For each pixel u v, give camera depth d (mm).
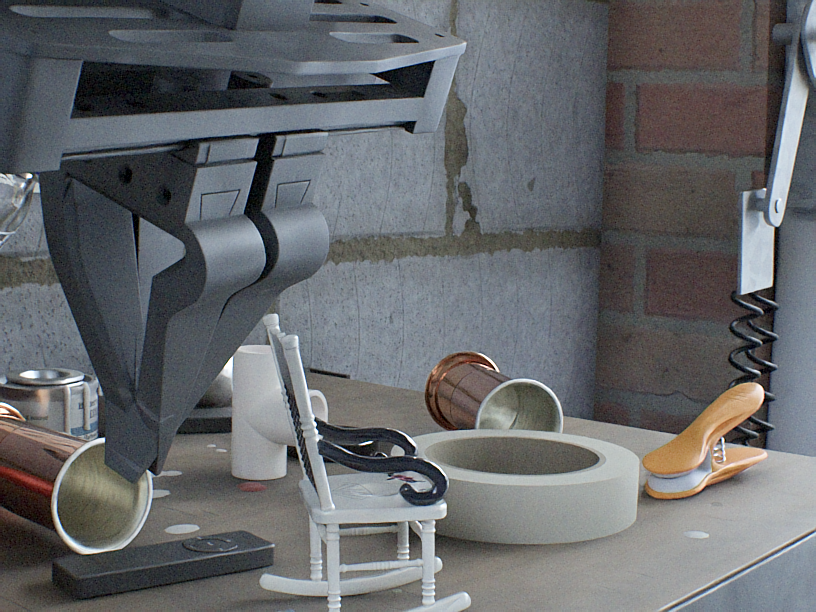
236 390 652
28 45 224
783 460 721
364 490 466
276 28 288
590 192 1258
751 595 535
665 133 1228
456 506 564
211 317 304
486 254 1140
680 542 564
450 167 1091
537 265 1200
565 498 559
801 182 1144
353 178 1003
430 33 342
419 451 613
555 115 1202
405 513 440
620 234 1266
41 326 799
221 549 508
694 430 653
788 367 1197
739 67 1175
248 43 270
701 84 1200
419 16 1044
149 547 508
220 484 642
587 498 563
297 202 310
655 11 1224
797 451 1197
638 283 1257
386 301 1045
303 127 302
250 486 639
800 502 632
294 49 277
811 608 589
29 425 555
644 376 1260
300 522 582
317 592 483
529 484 557
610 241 1273
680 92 1215
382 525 581
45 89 232
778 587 556
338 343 1007
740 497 641
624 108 1253
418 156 1059
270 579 479
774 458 726
